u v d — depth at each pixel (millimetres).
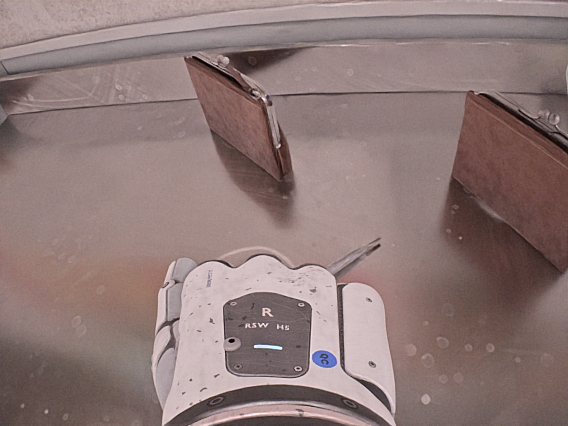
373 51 397
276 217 347
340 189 355
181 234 352
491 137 277
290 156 368
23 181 442
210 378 102
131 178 410
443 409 229
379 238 311
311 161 383
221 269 157
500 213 306
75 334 304
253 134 353
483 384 234
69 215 391
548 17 349
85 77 479
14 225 396
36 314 321
